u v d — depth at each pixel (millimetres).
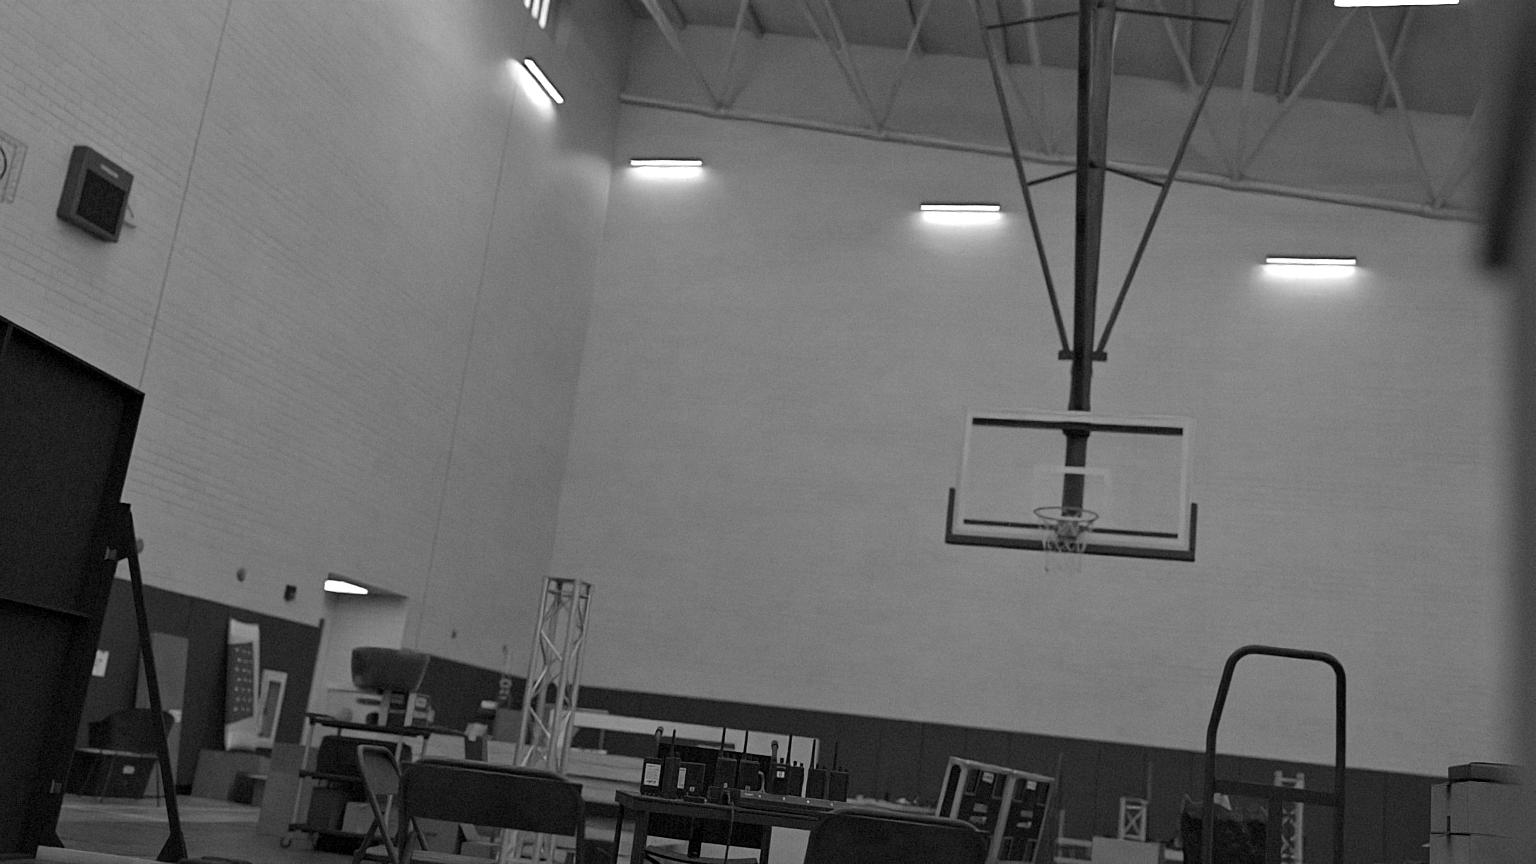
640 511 22618
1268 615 19930
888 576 21378
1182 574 20357
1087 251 12068
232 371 14828
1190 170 21904
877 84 23594
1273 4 19647
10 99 11852
